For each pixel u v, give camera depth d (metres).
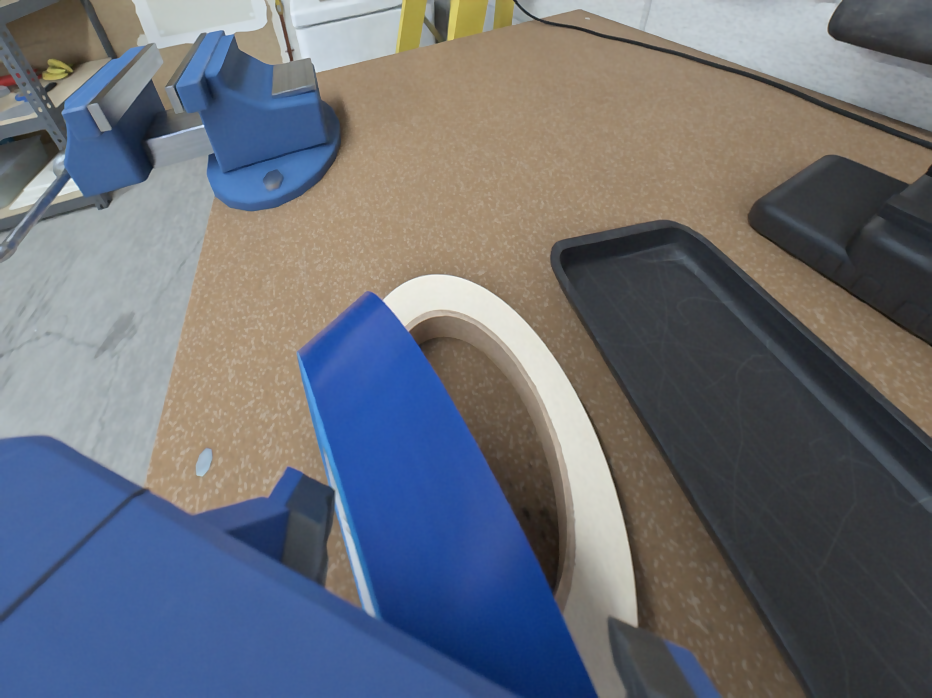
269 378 0.166
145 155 0.268
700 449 0.130
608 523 0.107
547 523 0.120
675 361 0.153
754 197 0.222
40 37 1.394
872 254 0.158
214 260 0.226
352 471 0.067
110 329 0.871
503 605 0.055
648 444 0.133
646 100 0.323
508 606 0.055
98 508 0.050
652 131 0.286
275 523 0.066
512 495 0.126
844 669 0.093
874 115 0.273
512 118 0.322
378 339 0.091
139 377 0.772
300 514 0.068
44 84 1.294
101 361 0.809
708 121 0.289
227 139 0.264
